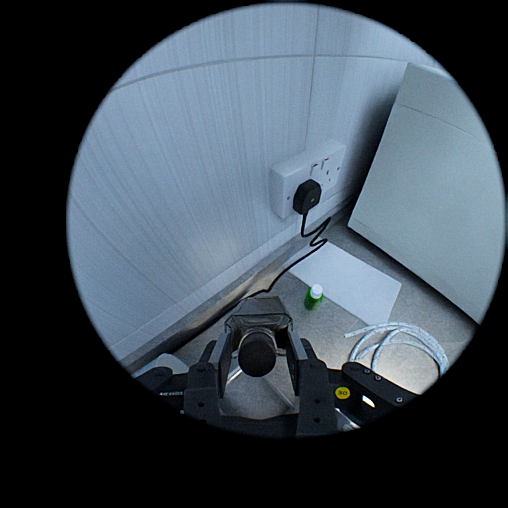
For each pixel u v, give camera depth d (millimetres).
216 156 203
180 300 304
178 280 272
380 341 366
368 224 487
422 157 314
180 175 187
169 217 205
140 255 204
